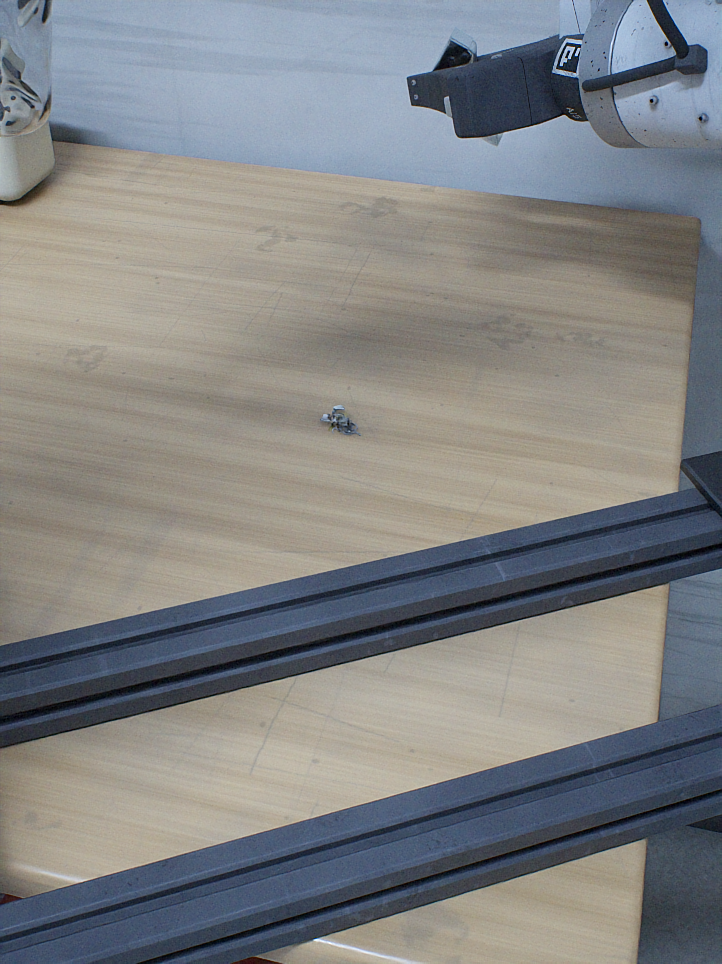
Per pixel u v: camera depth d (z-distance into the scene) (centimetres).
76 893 40.6
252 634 49.7
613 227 83.2
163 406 67.1
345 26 84.2
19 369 69.8
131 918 39.9
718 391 95.0
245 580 56.5
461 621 53.1
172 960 40.7
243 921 40.3
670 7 55.6
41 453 63.8
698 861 126.6
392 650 53.1
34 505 60.6
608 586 54.9
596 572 54.0
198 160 91.3
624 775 44.3
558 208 85.4
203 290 76.7
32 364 70.2
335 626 50.7
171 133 93.0
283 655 51.2
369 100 87.2
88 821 46.3
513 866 43.8
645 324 73.7
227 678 50.6
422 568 52.9
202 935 40.0
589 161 85.8
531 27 81.0
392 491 61.5
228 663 50.8
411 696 51.1
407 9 82.3
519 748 49.0
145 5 87.0
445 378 69.2
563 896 43.9
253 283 77.3
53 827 46.1
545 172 87.2
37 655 48.9
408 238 82.0
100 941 39.3
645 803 44.0
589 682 51.7
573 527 54.8
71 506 60.5
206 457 63.6
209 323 73.7
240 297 76.0
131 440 64.7
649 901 123.0
